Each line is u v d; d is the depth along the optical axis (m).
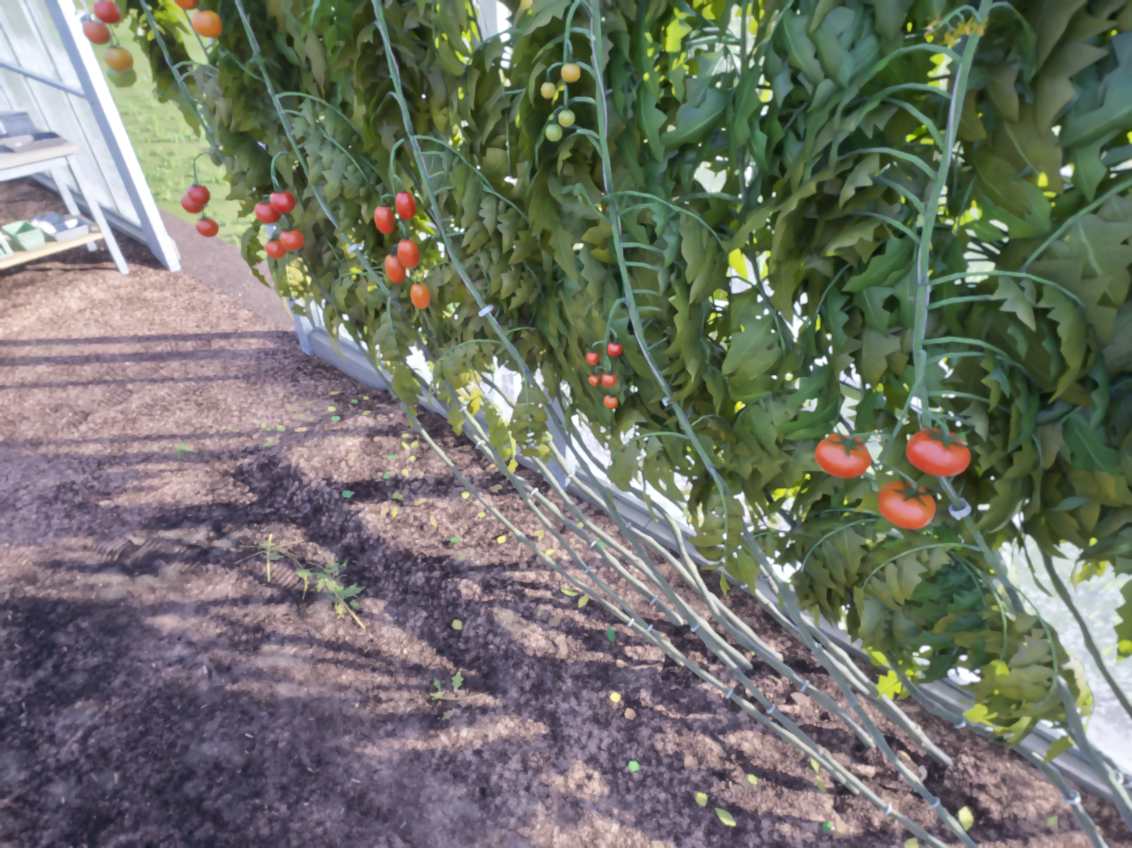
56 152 3.308
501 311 1.588
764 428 1.277
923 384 0.937
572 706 1.817
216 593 2.144
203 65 1.811
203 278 3.887
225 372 3.122
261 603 2.114
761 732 1.722
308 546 2.300
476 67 1.350
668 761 1.683
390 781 1.699
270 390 3.013
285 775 1.706
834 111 0.900
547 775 1.713
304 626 2.053
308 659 1.964
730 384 1.292
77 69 3.272
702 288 1.108
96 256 3.936
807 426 1.228
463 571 2.134
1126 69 0.721
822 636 1.727
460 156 1.350
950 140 0.750
